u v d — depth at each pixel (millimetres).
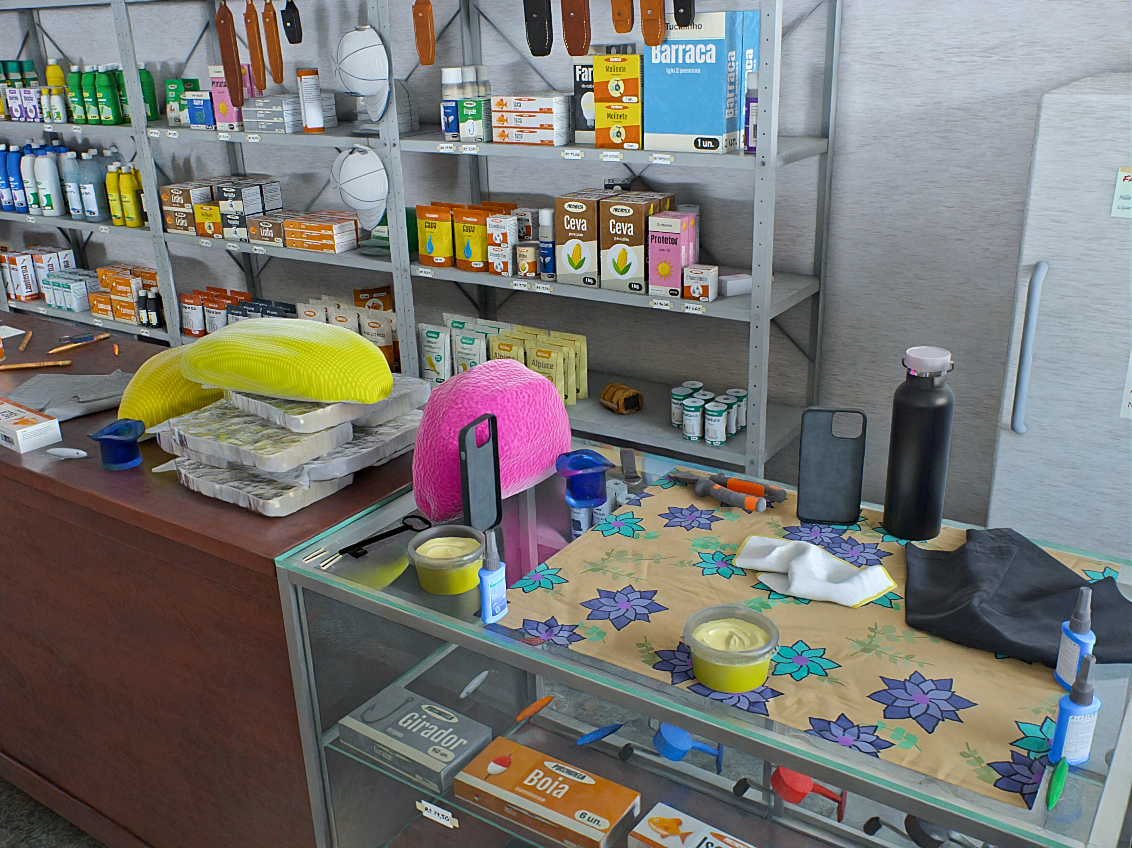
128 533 1624
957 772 959
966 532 1374
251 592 1483
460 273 3036
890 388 2832
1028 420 2043
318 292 3988
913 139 2596
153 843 1947
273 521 1490
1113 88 1913
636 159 2598
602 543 1393
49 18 4386
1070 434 2008
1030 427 2045
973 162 2535
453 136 2916
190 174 4192
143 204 3836
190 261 4368
